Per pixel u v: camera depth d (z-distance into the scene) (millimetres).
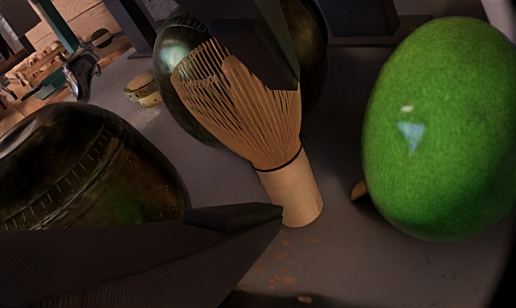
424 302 101
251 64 58
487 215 70
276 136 155
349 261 149
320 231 177
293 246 181
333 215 180
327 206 188
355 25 300
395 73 102
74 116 176
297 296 153
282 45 53
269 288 168
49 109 193
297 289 156
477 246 96
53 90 1070
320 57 213
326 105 265
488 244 91
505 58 63
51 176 152
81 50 772
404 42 105
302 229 187
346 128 229
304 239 180
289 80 63
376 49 277
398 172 98
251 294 172
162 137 396
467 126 71
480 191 69
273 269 177
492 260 84
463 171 73
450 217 80
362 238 154
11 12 1041
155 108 480
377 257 139
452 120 75
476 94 68
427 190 86
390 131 101
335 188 194
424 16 252
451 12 232
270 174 176
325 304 139
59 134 165
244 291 176
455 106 74
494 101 63
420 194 89
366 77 257
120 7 716
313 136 247
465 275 92
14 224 148
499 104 62
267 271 178
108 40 1213
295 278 163
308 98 221
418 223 95
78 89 739
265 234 55
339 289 140
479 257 92
